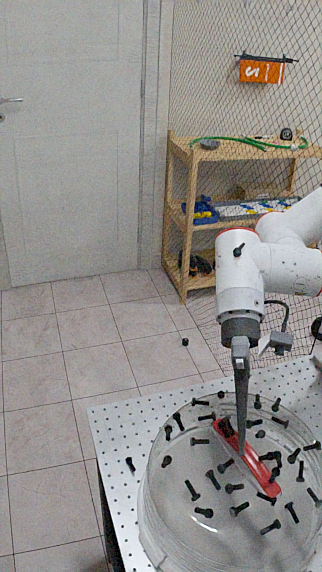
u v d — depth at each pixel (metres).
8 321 2.212
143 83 2.077
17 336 2.119
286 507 0.547
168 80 2.106
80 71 1.952
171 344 2.124
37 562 1.224
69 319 2.250
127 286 2.519
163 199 2.466
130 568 0.613
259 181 2.600
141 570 0.611
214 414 0.677
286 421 0.668
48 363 1.977
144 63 2.023
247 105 2.308
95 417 0.864
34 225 2.302
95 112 2.084
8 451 1.567
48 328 2.183
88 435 1.659
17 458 1.545
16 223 2.261
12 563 1.211
